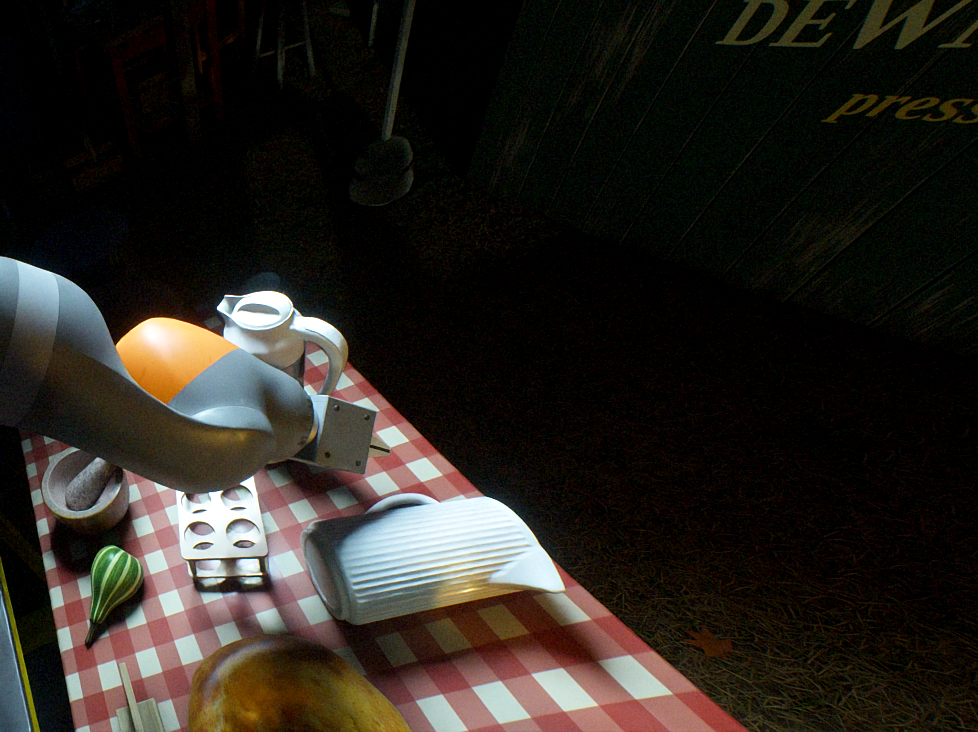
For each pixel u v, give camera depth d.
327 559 0.533
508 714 0.494
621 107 1.594
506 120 1.910
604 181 1.697
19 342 0.346
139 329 0.458
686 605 1.153
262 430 0.398
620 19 1.534
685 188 1.534
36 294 0.359
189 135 3.264
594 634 0.511
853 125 1.274
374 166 2.198
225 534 0.611
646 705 0.475
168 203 3.001
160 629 0.648
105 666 0.644
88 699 0.626
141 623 0.661
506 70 1.850
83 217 1.977
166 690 0.602
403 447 0.686
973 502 1.161
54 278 0.385
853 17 1.233
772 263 1.448
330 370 0.577
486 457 1.465
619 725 0.472
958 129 1.187
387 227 2.203
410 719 0.513
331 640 0.576
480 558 0.501
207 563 0.680
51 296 0.364
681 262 1.604
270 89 3.440
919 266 1.279
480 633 0.537
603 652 0.502
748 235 1.464
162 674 0.614
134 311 1.476
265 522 0.687
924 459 1.216
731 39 1.372
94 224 1.896
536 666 0.509
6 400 0.365
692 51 1.433
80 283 1.857
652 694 0.478
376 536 0.530
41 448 0.923
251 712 0.536
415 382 1.691
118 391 0.371
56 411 0.378
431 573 0.505
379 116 2.761
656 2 1.463
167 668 0.617
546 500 1.348
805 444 1.277
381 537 0.528
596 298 1.667
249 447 0.399
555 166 1.812
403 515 0.545
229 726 0.523
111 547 0.681
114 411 0.374
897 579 1.116
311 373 0.815
